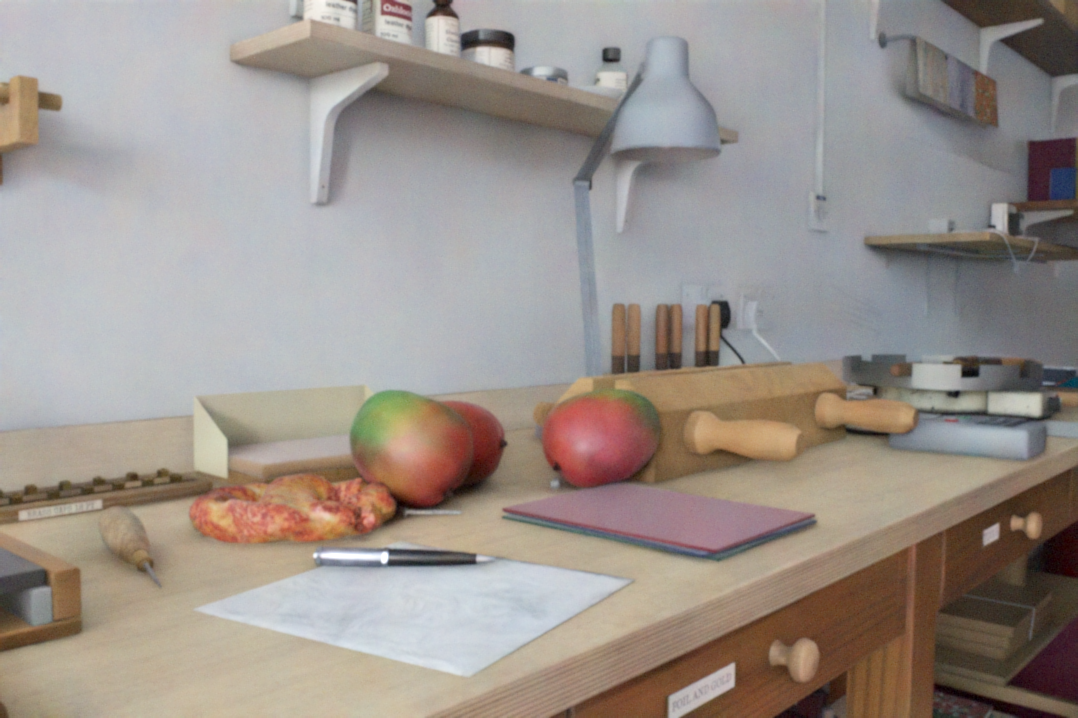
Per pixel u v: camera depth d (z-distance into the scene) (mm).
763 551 734
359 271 1260
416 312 1335
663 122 1064
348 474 1007
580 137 1580
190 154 1079
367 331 1274
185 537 760
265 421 1091
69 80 977
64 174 978
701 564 696
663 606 598
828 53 2228
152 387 1057
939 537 1025
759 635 737
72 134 982
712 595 622
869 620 891
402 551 675
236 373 1133
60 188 975
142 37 1032
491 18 1419
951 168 2850
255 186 1142
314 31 1006
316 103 1185
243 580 645
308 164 1195
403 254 1314
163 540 750
